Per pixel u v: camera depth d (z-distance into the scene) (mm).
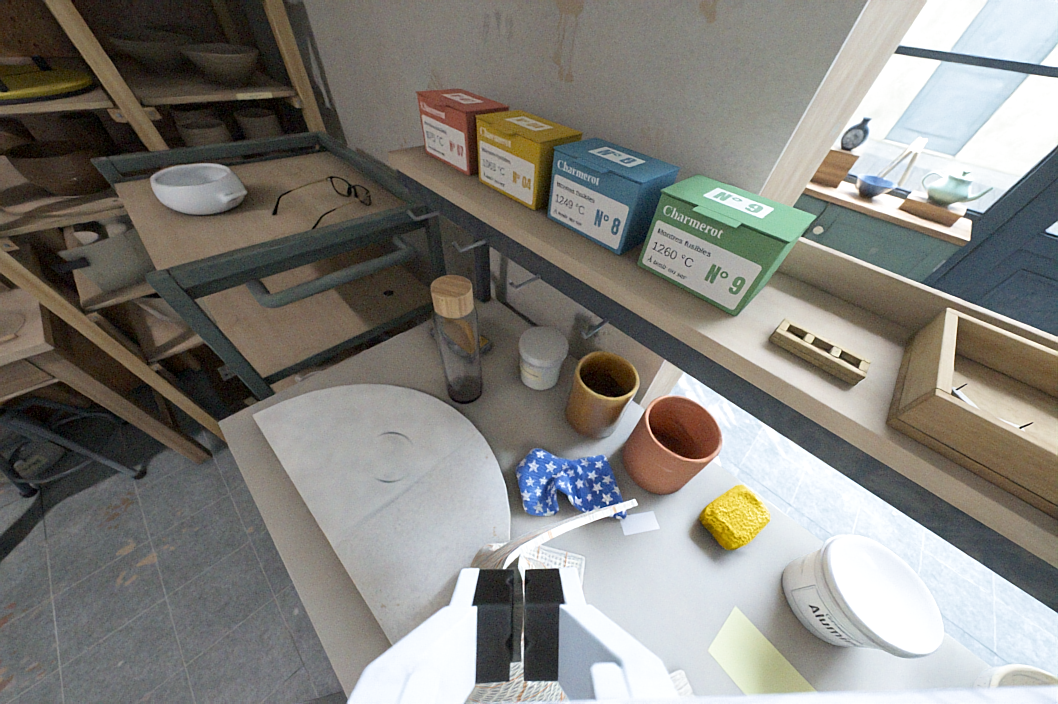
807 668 389
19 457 1115
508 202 400
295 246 538
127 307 1125
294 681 893
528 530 462
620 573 437
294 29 893
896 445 212
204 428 1339
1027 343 240
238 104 1050
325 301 825
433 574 404
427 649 63
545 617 77
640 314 303
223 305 784
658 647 390
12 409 982
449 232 855
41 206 742
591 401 493
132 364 944
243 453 497
